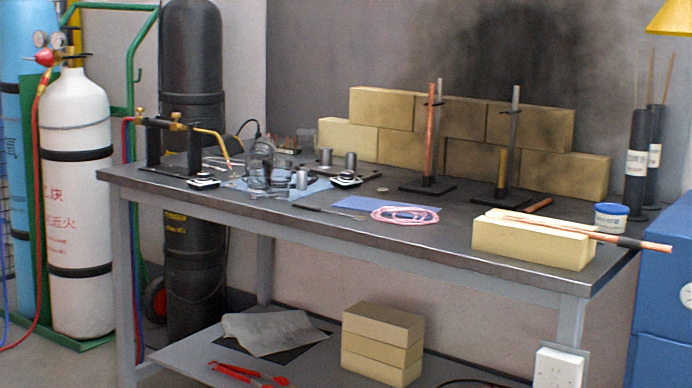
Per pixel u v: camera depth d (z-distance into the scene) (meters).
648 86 2.036
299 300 2.903
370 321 2.345
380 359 2.348
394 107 2.346
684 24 1.409
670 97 2.009
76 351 2.844
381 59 2.489
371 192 2.066
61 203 2.767
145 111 3.196
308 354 2.527
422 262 1.684
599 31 2.082
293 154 2.508
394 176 2.256
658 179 2.066
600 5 2.067
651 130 1.840
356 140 2.448
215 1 2.864
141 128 3.230
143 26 2.838
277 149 2.537
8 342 2.896
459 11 2.304
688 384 1.591
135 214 2.940
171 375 2.696
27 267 2.999
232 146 2.429
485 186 2.172
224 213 2.002
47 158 2.734
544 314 2.343
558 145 2.073
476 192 2.102
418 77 2.425
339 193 2.045
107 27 3.235
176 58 2.621
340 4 2.539
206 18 2.611
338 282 2.779
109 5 3.021
